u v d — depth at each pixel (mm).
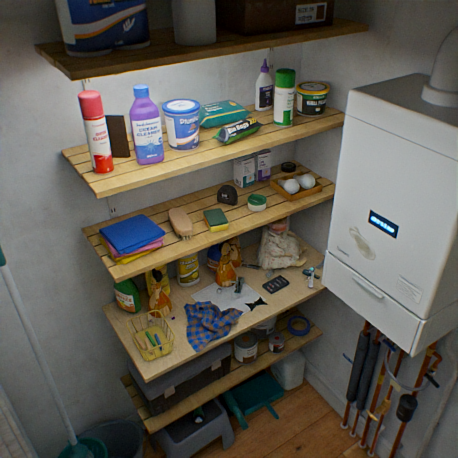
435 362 1571
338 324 2114
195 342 1581
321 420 2326
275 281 1844
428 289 1198
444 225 1088
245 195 1700
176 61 1096
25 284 1522
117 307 1733
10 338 1591
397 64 1383
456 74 1054
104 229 1421
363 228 1329
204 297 1778
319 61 1652
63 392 1864
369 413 1912
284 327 2236
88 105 1108
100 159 1194
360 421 2204
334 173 1787
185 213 1511
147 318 1686
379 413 1917
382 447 2119
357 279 1410
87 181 1197
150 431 1788
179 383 1818
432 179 1073
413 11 1282
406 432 1958
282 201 1666
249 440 2237
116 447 2129
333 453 2184
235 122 1393
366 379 1976
